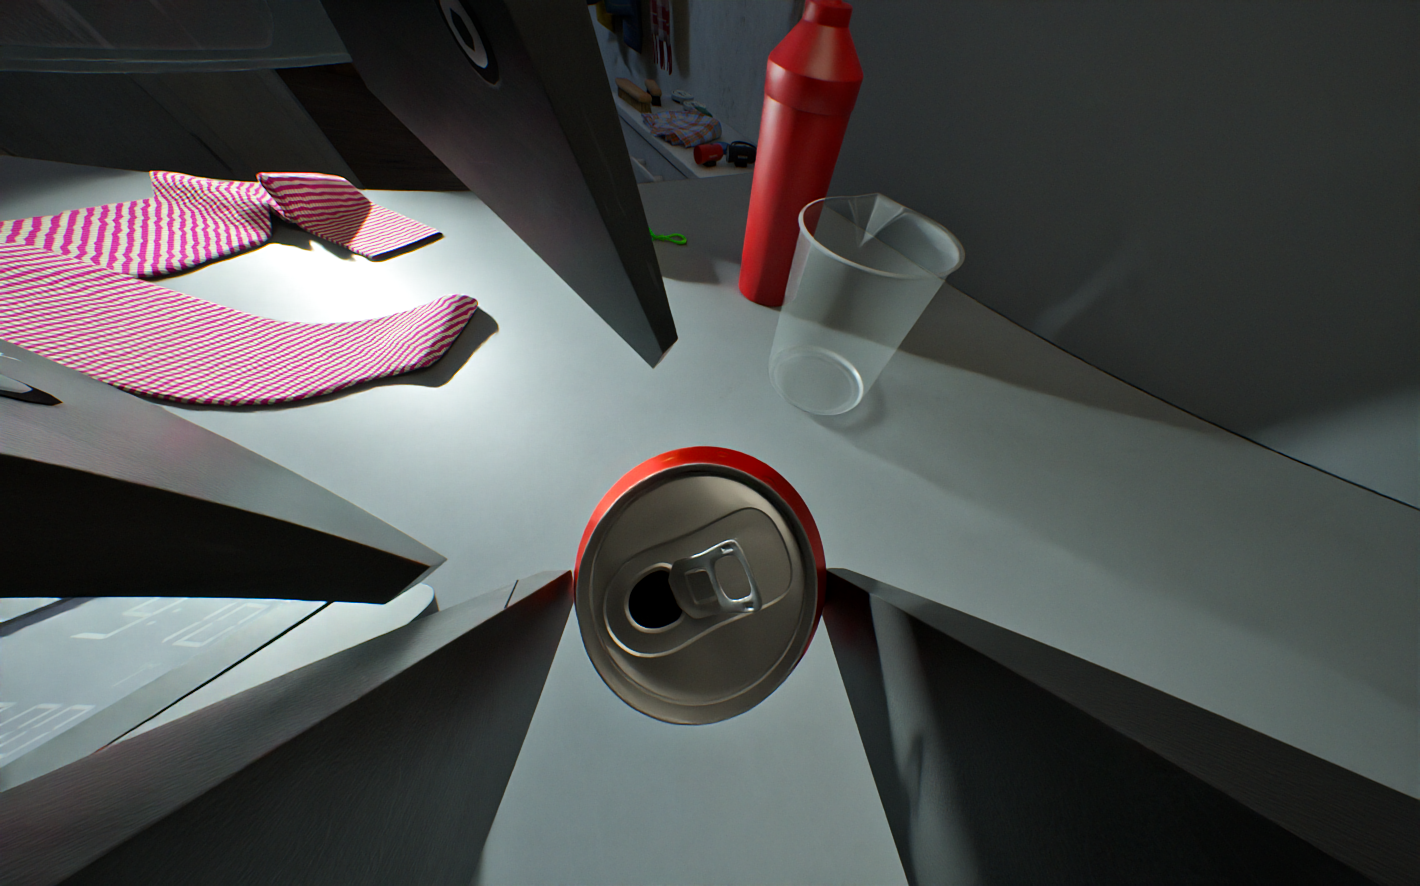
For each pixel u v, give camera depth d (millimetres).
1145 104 350
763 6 929
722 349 366
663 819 168
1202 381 378
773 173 322
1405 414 327
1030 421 359
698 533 79
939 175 475
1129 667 236
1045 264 425
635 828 166
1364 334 323
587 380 317
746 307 416
